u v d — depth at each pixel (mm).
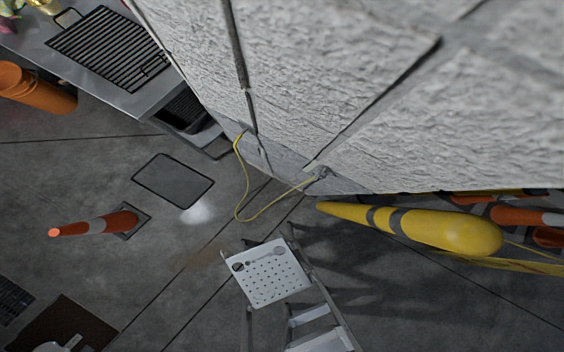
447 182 266
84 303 1289
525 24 96
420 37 121
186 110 1209
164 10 230
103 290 1305
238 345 1249
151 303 1291
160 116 1200
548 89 118
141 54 636
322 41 157
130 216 1331
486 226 341
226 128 700
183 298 1298
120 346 1242
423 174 277
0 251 1347
